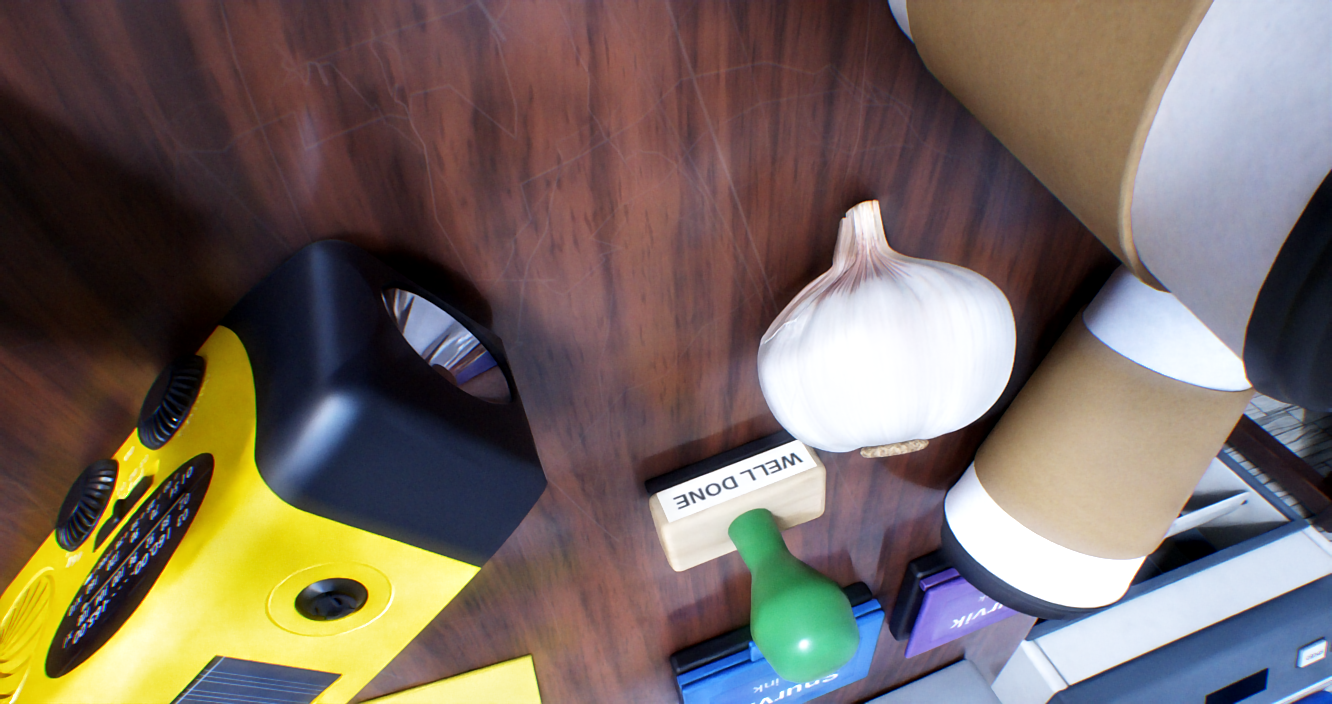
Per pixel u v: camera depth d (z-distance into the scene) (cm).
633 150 13.0
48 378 12.2
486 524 11.2
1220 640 64.4
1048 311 21.1
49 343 11.8
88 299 11.5
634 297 15.4
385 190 12.0
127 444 13.3
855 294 13.8
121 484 12.6
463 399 10.7
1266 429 130.6
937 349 13.1
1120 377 18.6
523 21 10.9
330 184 11.6
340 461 9.3
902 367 13.1
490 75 11.3
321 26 10.1
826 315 13.8
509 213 13.0
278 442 9.2
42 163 10.1
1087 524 20.5
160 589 9.9
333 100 10.8
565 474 18.7
